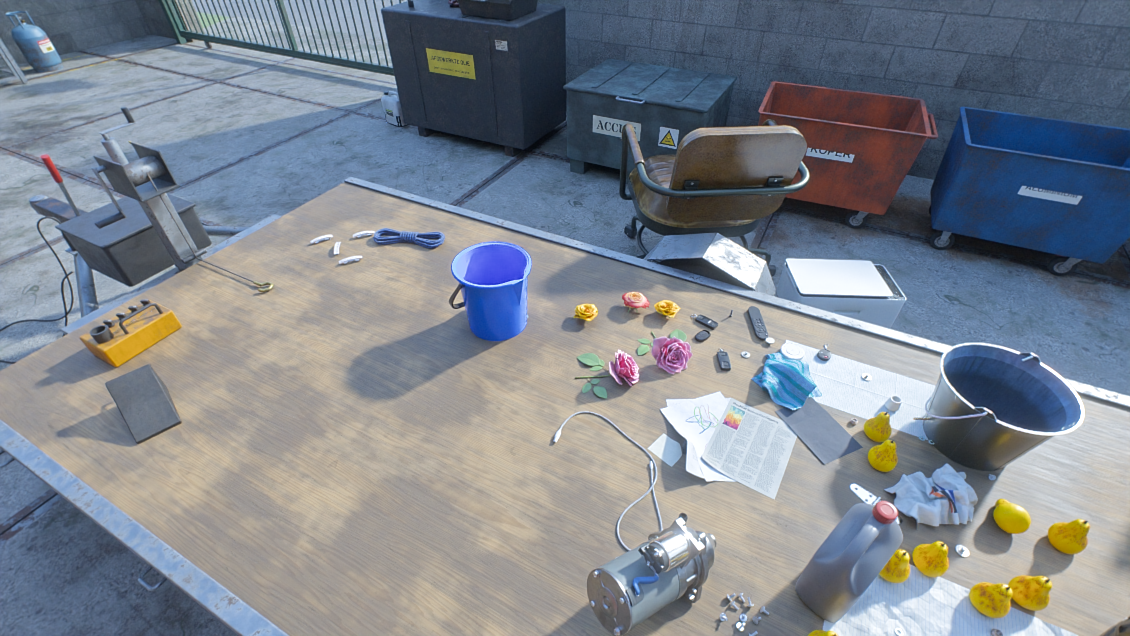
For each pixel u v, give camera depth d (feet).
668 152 11.711
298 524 4.489
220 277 7.172
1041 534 4.387
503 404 5.469
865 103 11.212
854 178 10.413
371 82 18.864
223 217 11.731
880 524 3.523
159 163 6.737
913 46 11.609
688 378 5.729
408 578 4.146
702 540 3.830
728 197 7.843
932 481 4.748
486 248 6.209
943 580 4.111
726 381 5.693
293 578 4.151
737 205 7.990
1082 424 5.236
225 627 5.437
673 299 6.760
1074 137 9.926
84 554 6.020
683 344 5.773
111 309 7.027
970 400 5.278
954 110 11.931
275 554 4.295
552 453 5.013
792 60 12.855
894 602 3.992
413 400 5.516
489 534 4.413
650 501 4.632
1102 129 9.691
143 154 6.851
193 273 7.245
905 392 5.561
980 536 4.377
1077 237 9.254
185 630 5.418
